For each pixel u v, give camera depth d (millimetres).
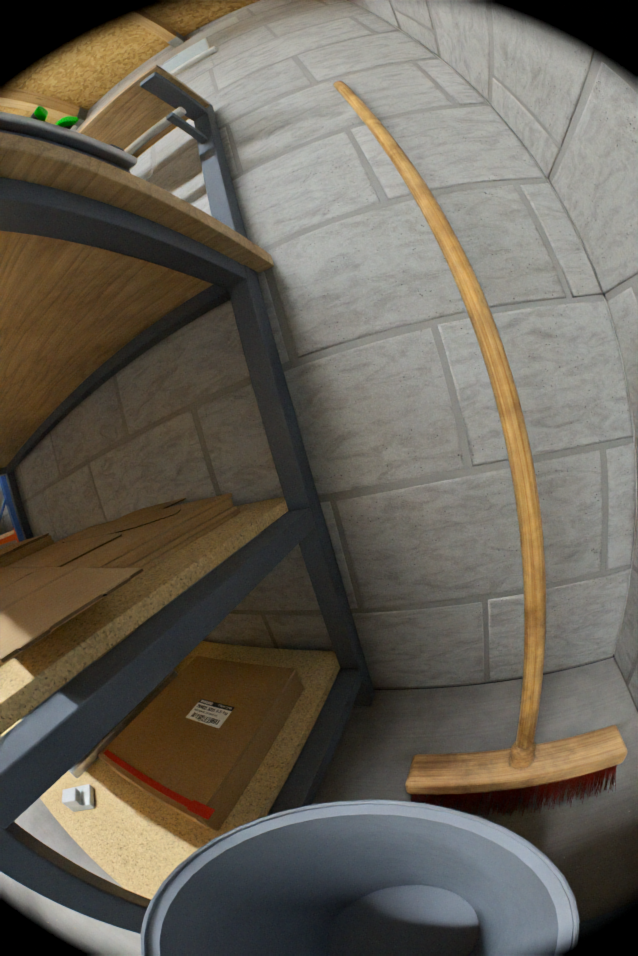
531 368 382
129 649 197
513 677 520
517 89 127
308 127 340
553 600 456
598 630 435
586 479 393
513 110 182
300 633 649
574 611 446
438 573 514
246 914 87
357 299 435
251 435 556
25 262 182
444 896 150
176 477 642
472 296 259
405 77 231
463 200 328
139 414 634
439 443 460
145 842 200
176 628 227
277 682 479
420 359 435
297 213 414
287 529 421
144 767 304
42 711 121
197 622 249
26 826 183
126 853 171
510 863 75
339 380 482
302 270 445
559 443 396
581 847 130
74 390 635
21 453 846
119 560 296
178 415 599
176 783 280
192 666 560
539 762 252
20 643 108
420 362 436
